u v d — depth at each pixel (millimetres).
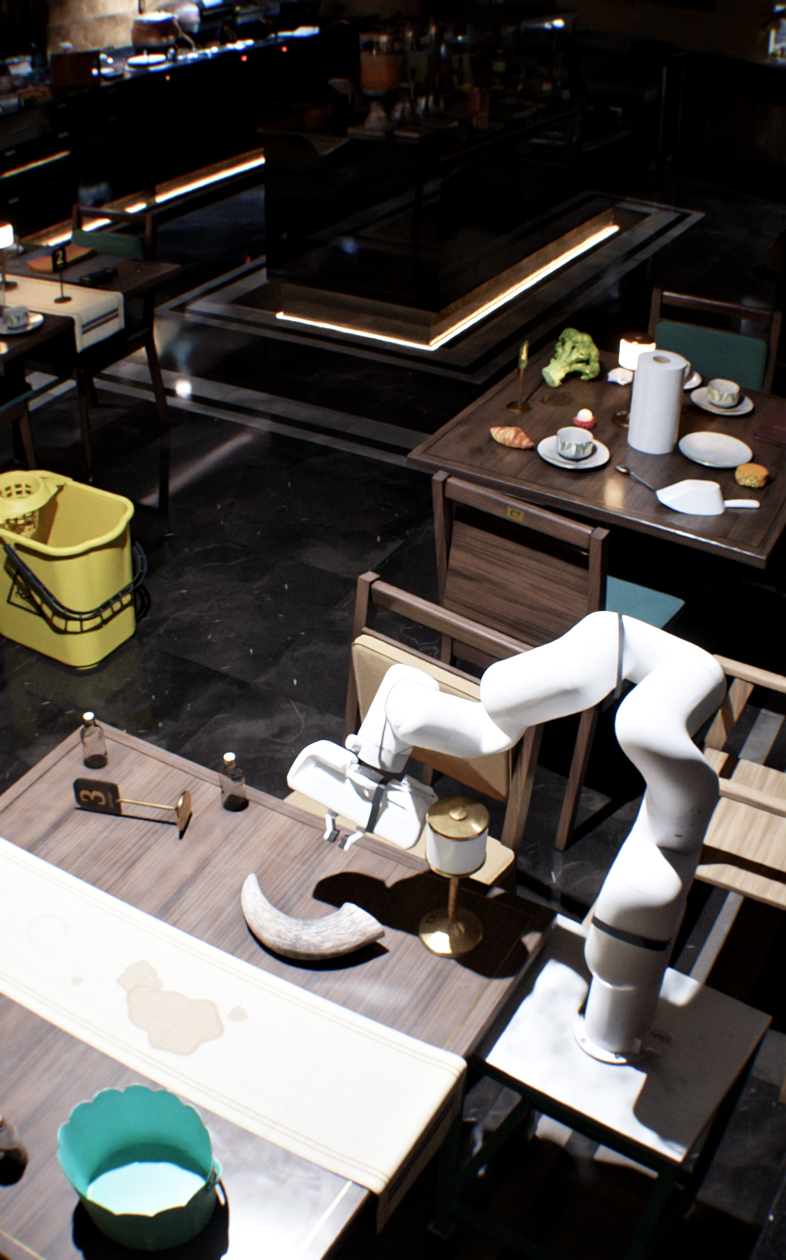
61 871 1849
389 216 5389
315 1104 1524
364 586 2303
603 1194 2177
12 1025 1601
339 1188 1419
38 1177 1402
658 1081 1612
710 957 2675
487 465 2945
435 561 3999
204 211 7312
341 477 4448
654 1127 1549
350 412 4892
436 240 5341
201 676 3489
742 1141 2265
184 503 4285
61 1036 1593
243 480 4423
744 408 3237
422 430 4769
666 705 1330
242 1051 1590
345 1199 1406
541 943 1779
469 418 3154
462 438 3059
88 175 7045
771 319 3588
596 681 1395
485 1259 2062
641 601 2975
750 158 8535
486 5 6856
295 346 5455
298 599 3810
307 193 5528
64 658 3487
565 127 6187
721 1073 1619
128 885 1834
